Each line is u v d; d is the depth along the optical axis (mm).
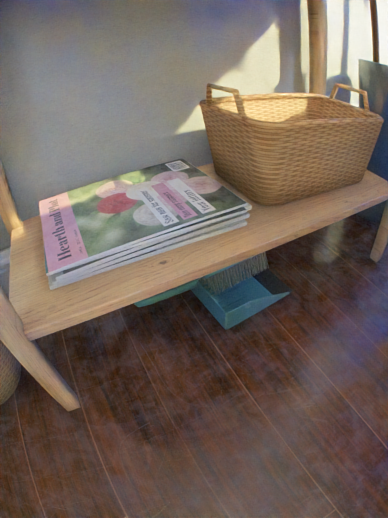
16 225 491
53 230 406
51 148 500
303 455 349
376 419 368
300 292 603
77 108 480
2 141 442
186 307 595
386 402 386
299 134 393
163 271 381
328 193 515
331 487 298
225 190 458
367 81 579
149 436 395
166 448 379
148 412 428
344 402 405
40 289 367
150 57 480
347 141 445
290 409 413
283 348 504
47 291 363
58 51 397
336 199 498
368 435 350
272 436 382
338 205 482
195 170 523
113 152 565
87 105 485
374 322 520
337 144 440
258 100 562
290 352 496
